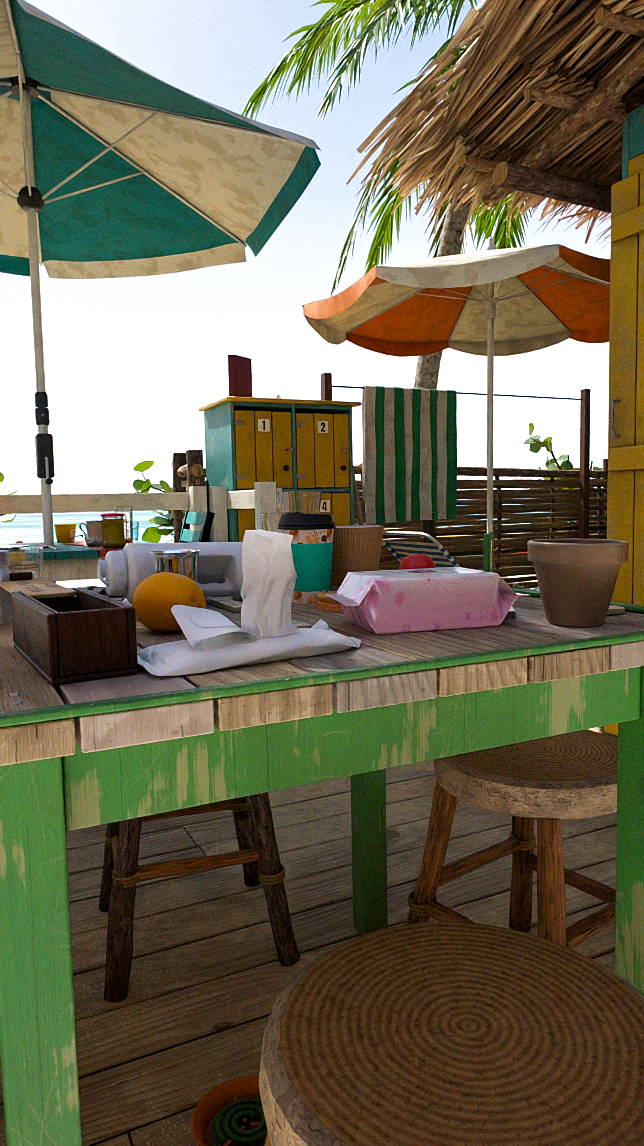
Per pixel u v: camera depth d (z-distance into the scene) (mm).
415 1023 636
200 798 662
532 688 818
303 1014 650
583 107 2532
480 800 1209
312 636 763
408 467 4638
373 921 1569
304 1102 554
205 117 2721
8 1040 590
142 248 3728
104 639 673
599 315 4131
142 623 912
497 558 5089
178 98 2391
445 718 770
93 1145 1080
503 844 1493
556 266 3698
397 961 722
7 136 3080
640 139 2590
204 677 676
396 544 4438
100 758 622
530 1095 557
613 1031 621
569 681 840
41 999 599
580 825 2088
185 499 3792
